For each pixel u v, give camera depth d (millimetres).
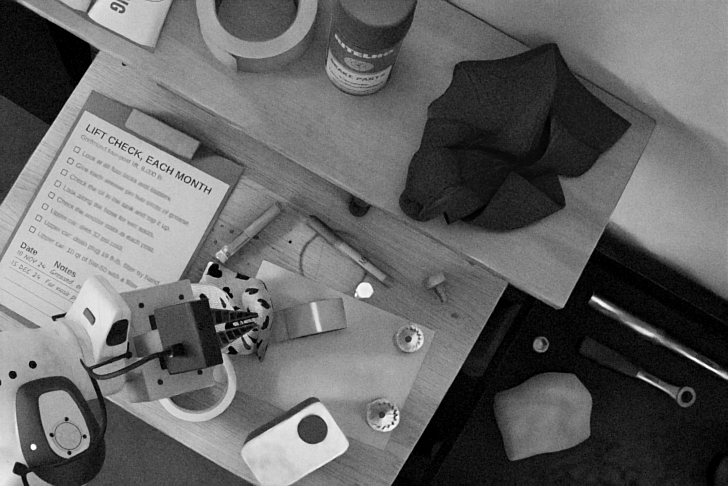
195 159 1407
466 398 2072
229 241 1384
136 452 2175
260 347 1256
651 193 1212
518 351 1419
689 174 1093
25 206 1392
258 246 1383
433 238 995
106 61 1440
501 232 989
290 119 1012
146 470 2166
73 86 1878
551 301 974
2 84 2236
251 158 1411
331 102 1017
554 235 988
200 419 1305
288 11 1038
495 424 1395
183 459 2173
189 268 1373
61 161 1403
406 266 1379
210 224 1387
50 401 988
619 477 1376
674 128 1011
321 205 1397
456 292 1372
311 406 1151
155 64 1024
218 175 1402
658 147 1077
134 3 1021
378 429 1286
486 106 1013
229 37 981
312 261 1379
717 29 795
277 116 1013
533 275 979
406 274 1377
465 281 1375
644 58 915
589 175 1002
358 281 1374
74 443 978
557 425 1361
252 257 1380
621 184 1001
